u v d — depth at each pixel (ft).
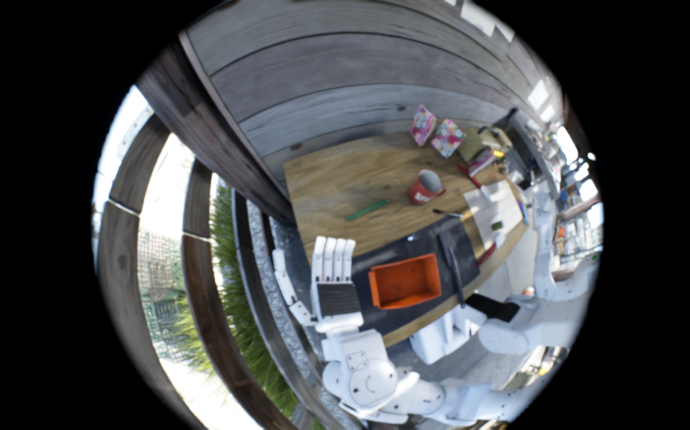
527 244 3.702
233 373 0.722
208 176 1.548
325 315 0.660
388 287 1.250
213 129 0.903
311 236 1.402
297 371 1.733
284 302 2.742
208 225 1.408
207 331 0.784
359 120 1.613
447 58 0.743
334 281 0.871
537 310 0.496
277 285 2.809
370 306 1.221
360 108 1.433
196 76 0.356
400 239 1.385
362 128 1.762
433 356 1.963
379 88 1.203
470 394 0.346
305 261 3.761
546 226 0.717
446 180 1.581
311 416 1.103
